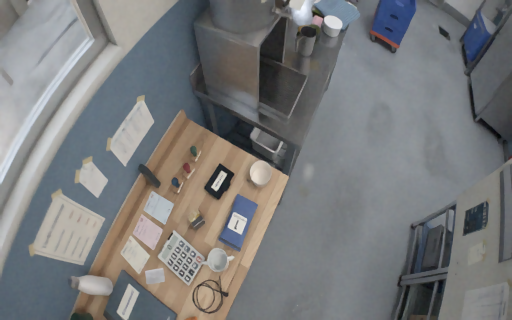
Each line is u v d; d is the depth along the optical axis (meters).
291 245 1.707
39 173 0.445
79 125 0.571
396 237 1.739
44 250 0.522
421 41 2.811
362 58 2.524
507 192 0.749
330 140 2.069
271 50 1.150
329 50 1.279
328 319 1.494
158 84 0.876
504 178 0.797
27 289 0.453
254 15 0.772
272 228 1.753
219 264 0.889
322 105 2.216
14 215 0.377
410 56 2.635
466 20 3.184
